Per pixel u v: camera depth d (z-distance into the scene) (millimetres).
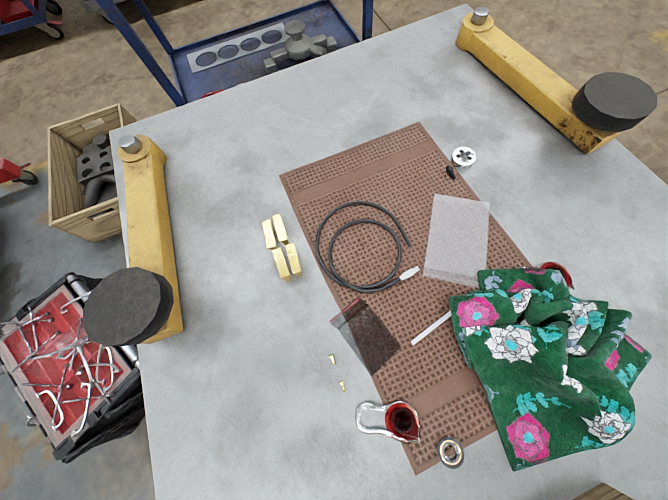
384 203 492
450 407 368
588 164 497
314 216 491
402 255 453
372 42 663
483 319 378
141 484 916
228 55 1256
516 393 365
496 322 375
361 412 375
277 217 469
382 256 455
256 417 381
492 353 360
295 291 444
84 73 1746
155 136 593
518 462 341
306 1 1886
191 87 1191
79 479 933
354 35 1226
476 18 582
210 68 1231
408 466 350
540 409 358
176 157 567
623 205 463
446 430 359
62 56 1826
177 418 387
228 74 1208
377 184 508
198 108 617
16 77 1772
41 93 1699
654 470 333
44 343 864
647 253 431
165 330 393
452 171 498
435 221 472
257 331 425
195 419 385
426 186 500
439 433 358
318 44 1164
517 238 454
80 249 1268
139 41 823
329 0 1329
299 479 352
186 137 586
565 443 345
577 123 488
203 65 1241
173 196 531
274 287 449
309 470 355
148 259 437
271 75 642
